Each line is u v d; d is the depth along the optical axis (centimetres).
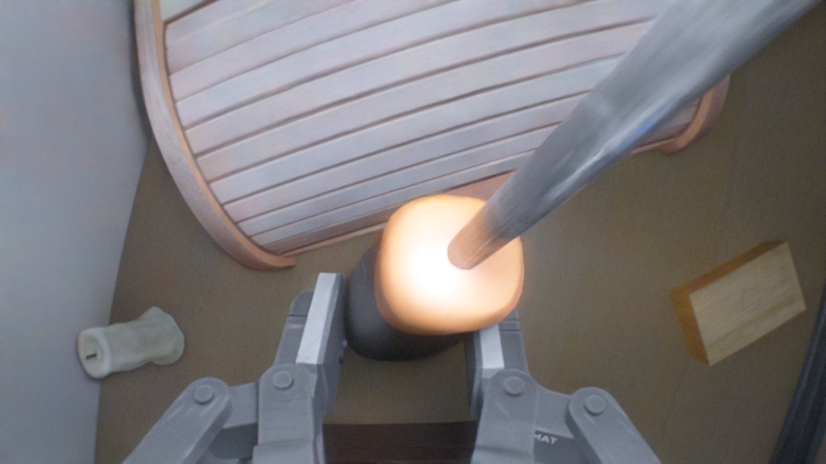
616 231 42.3
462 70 28.9
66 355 41.2
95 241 42.9
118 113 41.2
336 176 32.6
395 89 29.3
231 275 46.2
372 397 44.4
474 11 27.6
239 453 10.9
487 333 12.3
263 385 10.7
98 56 35.9
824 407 36.4
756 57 40.8
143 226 47.5
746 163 40.9
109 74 38.1
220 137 30.1
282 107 29.5
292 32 28.3
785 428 38.8
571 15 27.5
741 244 40.8
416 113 30.3
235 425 10.3
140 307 47.4
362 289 11.1
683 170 41.7
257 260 36.9
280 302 45.6
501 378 10.9
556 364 42.6
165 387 46.9
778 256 36.4
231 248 34.3
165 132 28.5
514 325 13.0
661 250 41.8
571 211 42.8
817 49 39.9
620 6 27.2
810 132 39.9
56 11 29.4
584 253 42.6
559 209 43.0
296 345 12.5
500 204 5.7
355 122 30.2
